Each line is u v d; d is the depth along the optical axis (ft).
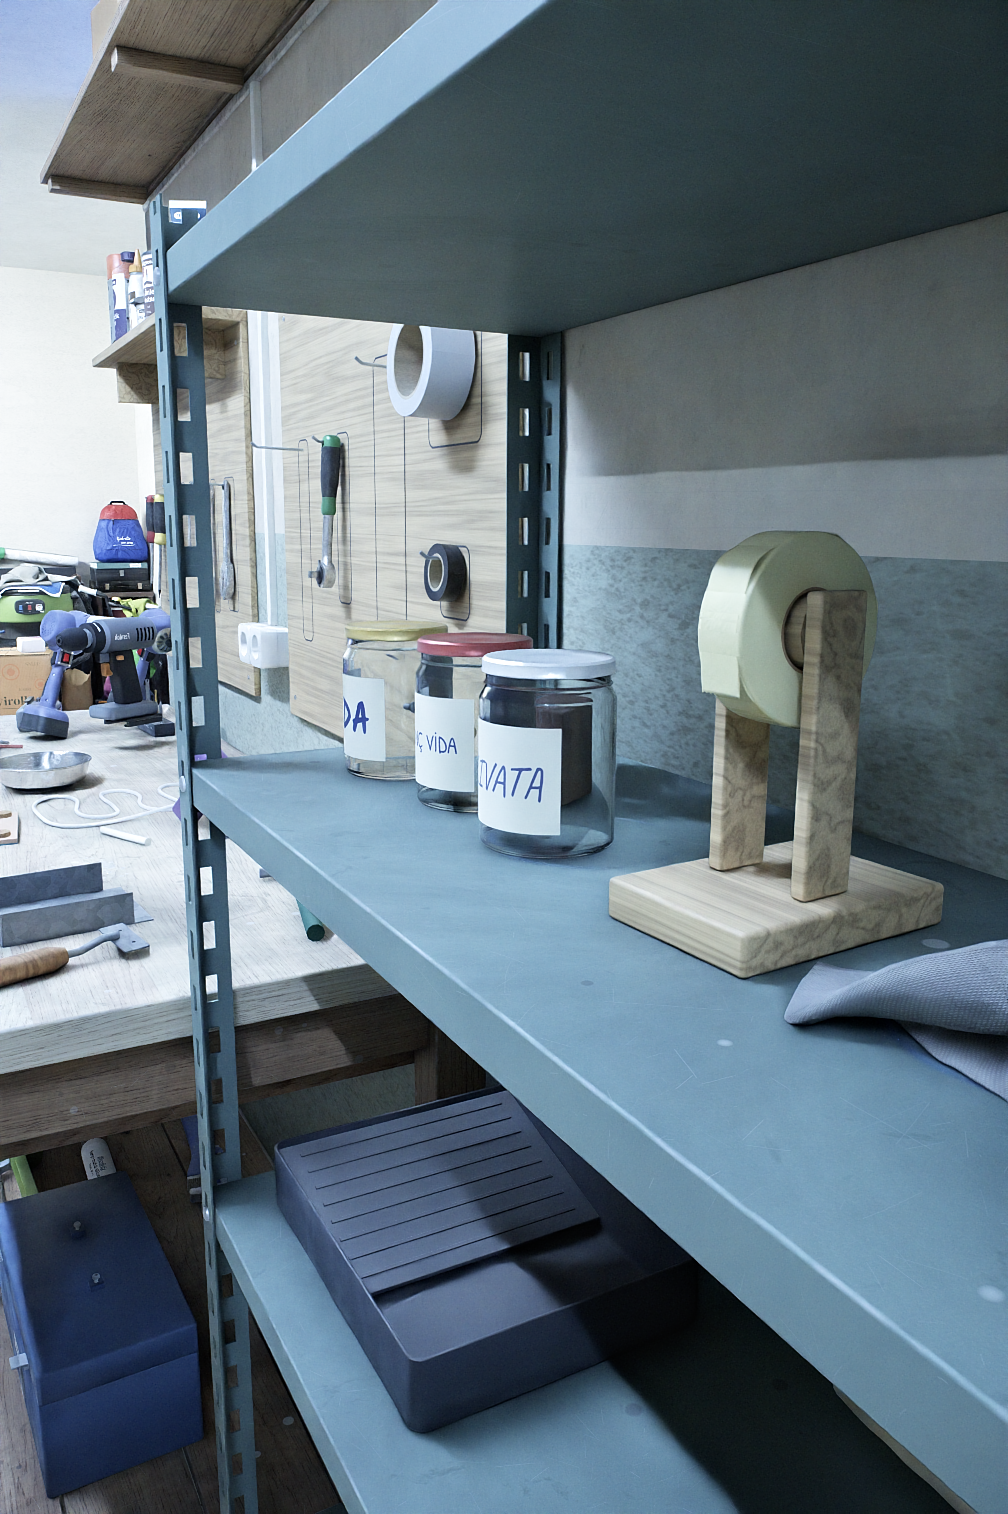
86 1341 4.525
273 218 2.106
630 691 3.249
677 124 1.594
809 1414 2.559
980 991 1.361
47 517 23.651
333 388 4.970
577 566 3.436
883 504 2.370
